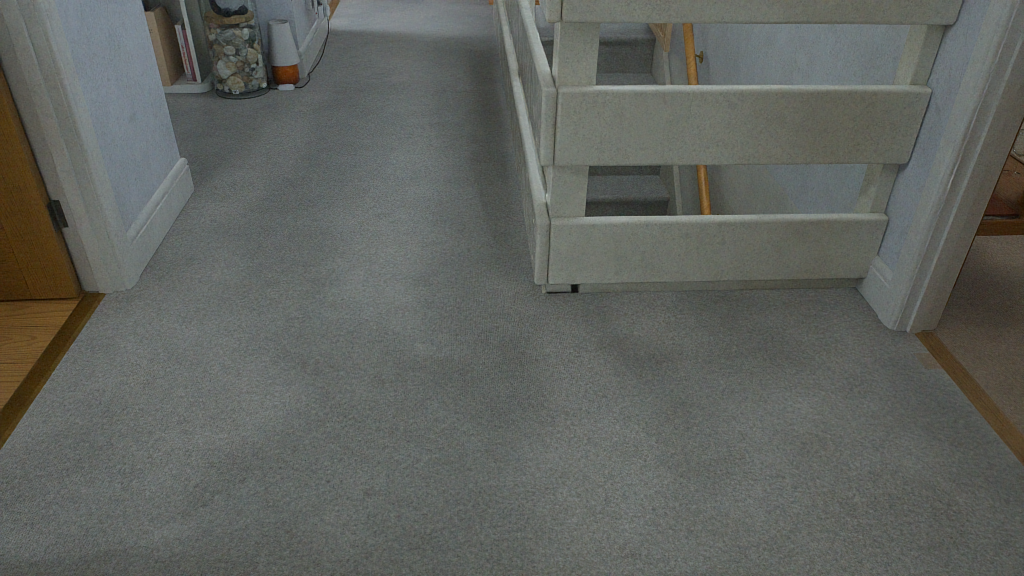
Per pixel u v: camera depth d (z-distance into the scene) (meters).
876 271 1.975
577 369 1.759
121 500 1.414
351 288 2.016
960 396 1.711
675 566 1.322
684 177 3.714
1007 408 1.682
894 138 1.795
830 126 1.766
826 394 1.707
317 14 3.524
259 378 1.708
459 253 2.177
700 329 1.900
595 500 1.440
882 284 1.941
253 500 1.421
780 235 1.926
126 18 2.022
